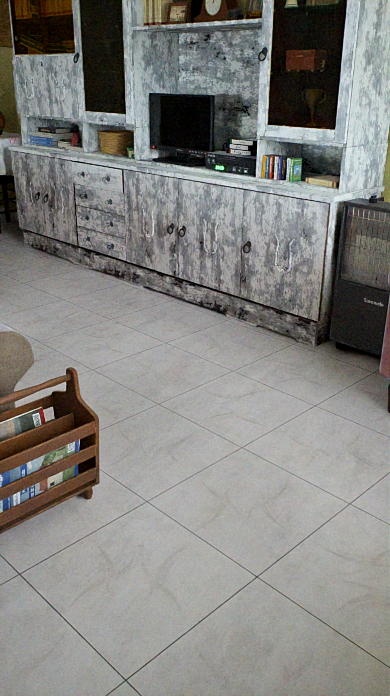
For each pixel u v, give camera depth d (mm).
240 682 1395
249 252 3213
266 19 2854
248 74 3456
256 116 3495
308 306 3039
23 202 4662
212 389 2687
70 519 1899
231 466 2161
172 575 1690
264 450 2255
